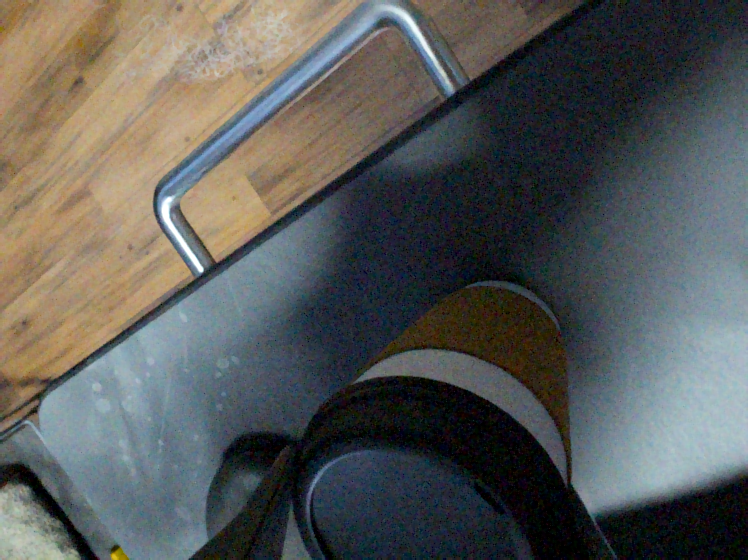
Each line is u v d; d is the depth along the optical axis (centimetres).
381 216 23.4
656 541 23.7
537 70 19.7
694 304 20.4
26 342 153.1
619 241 20.6
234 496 27.4
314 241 24.8
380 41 97.9
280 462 15.1
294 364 27.2
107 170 126.1
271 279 26.1
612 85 19.1
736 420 21.2
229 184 116.7
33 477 147.5
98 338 143.4
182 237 28.4
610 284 21.2
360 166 23.2
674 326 20.9
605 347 21.9
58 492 145.9
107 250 133.3
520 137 20.6
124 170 124.5
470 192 21.8
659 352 21.3
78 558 142.1
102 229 131.8
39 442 142.0
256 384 28.3
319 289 25.4
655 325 21.1
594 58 19.1
